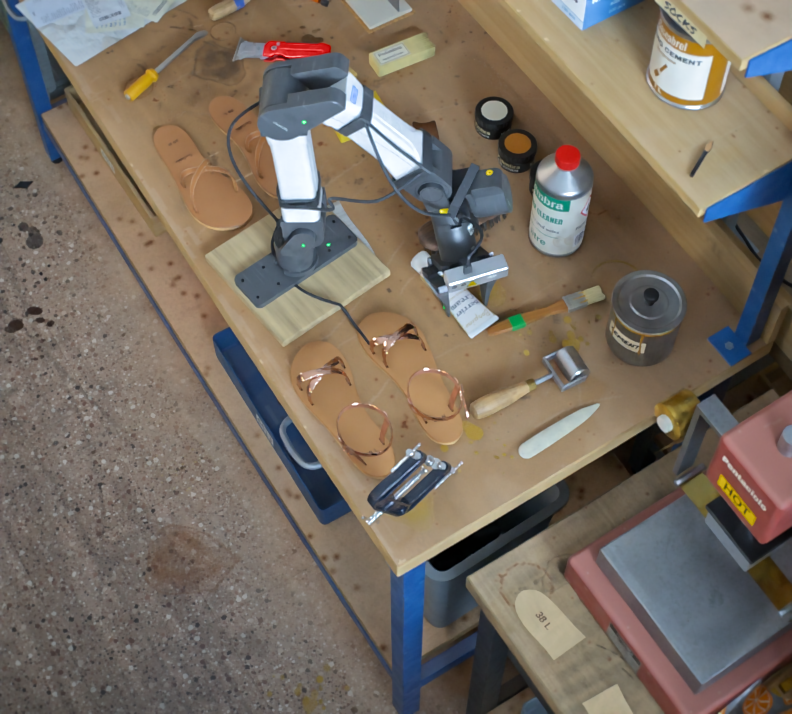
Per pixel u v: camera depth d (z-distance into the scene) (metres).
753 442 1.615
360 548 2.697
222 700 2.733
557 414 2.057
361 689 2.749
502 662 2.287
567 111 2.345
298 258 2.121
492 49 2.449
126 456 3.024
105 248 3.322
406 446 2.028
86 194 3.190
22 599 2.842
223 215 2.240
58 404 3.092
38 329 3.198
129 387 3.117
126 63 2.431
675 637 1.851
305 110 1.811
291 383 2.083
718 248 2.119
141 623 2.819
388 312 2.142
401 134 1.900
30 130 3.522
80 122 3.250
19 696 2.729
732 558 1.912
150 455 3.026
